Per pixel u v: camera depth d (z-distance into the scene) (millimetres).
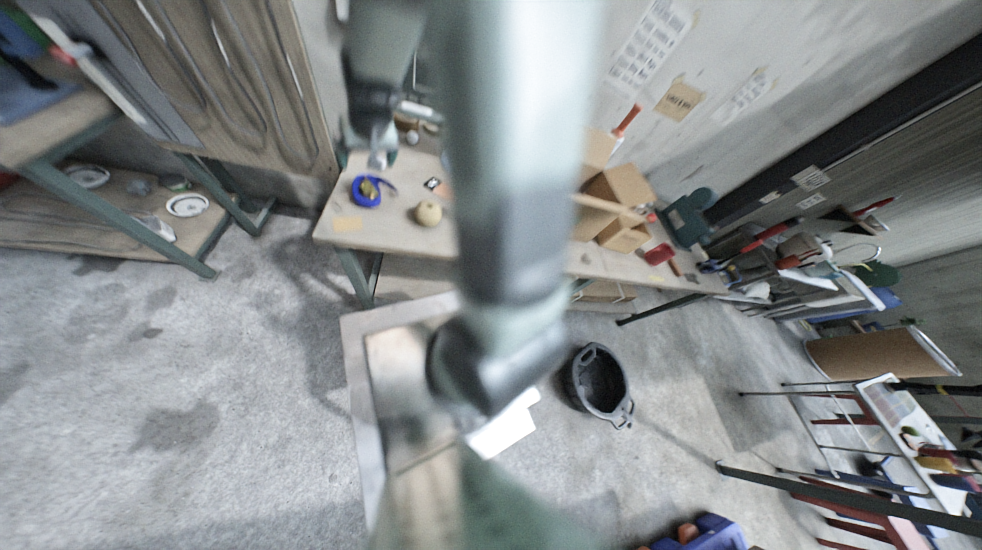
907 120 911
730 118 1018
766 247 1802
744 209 1420
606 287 1527
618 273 888
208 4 444
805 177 1134
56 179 517
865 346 2473
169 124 633
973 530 745
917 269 2904
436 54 111
